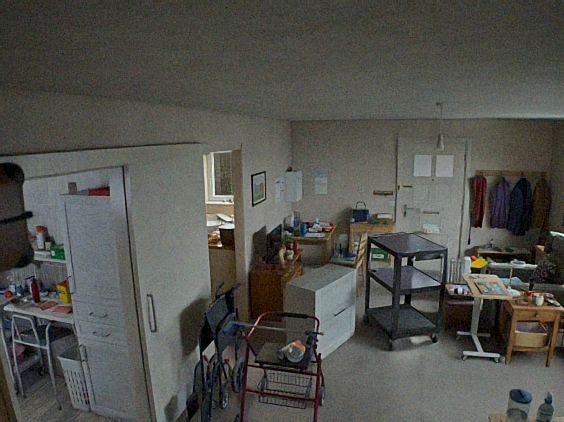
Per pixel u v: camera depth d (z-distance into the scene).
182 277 3.020
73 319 2.818
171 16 0.762
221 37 0.951
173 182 2.847
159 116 2.721
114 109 2.251
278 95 2.391
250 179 4.617
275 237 4.933
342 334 4.099
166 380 2.804
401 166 6.083
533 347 3.532
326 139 6.319
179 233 2.958
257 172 4.854
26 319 2.891
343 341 4.122
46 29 0.778
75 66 1.211
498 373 3.441
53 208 3.094
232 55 1.174
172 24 0.819
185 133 3.093
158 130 2.719
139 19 0.768
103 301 2.673
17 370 3.046
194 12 0.744
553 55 1.083
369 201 6.328
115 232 2.449
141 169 2.458
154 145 2.674
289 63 1.328
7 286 3.429
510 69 1.367
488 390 3.207
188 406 2.775
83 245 2.635
